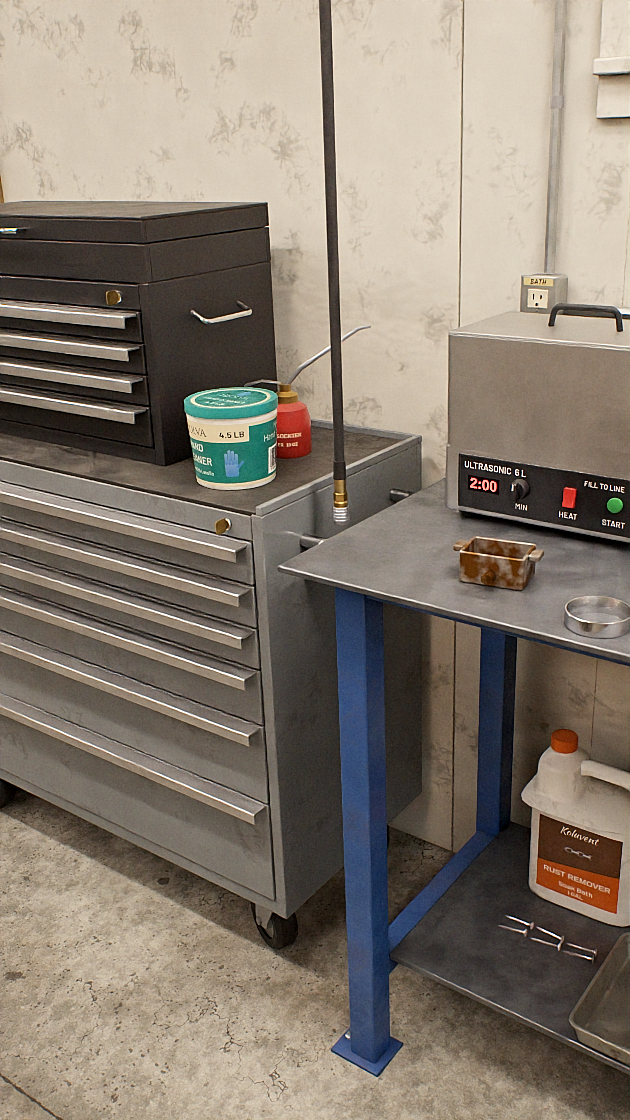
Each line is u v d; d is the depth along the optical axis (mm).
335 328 1497
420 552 1426
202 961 1968
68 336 1829
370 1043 1717
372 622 1439
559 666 1920
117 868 2228
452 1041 1774
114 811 2045
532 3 1563
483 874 1863
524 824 2092
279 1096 1685
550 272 1664
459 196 1734
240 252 1841
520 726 2018
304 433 1809
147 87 2046
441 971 1652
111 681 1872
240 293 1862
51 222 1762
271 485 1678
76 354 1786
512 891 1819
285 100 1871
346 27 1754
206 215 1755
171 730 1850
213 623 1671
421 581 1335
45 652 1988
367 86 1767
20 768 2206
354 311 1931
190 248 1740
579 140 1588
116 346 1738
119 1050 1782
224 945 2004
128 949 2004
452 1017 1822
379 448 1852
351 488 1731
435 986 1890
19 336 1863
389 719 1996
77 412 1834
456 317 1810
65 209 1887
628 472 1360
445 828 2224
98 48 2087
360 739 1500
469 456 1492
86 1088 1713
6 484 1902
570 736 1719
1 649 2040
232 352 1876
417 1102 1665
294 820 1791
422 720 2162
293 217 1943
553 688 1944
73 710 2014
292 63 1838
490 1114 1641
